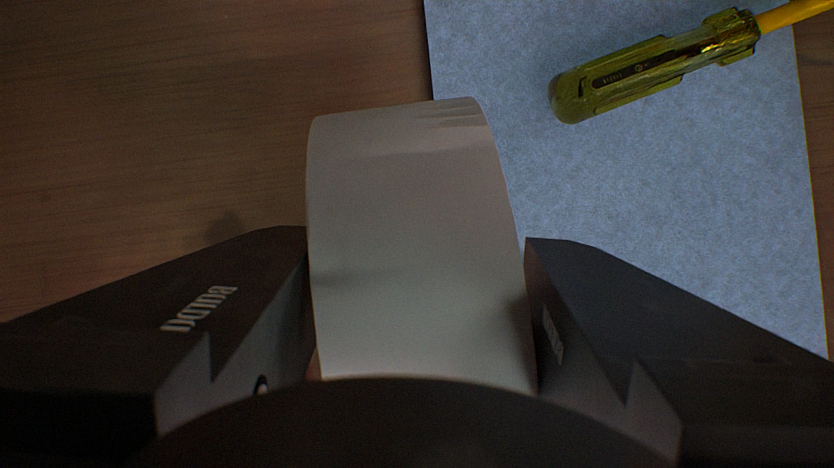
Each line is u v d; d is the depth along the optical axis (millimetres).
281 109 250
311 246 110
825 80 250
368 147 123
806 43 250
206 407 62
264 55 251
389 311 106
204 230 250
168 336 60
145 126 250
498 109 246
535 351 113
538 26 246
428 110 134
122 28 251
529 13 246
